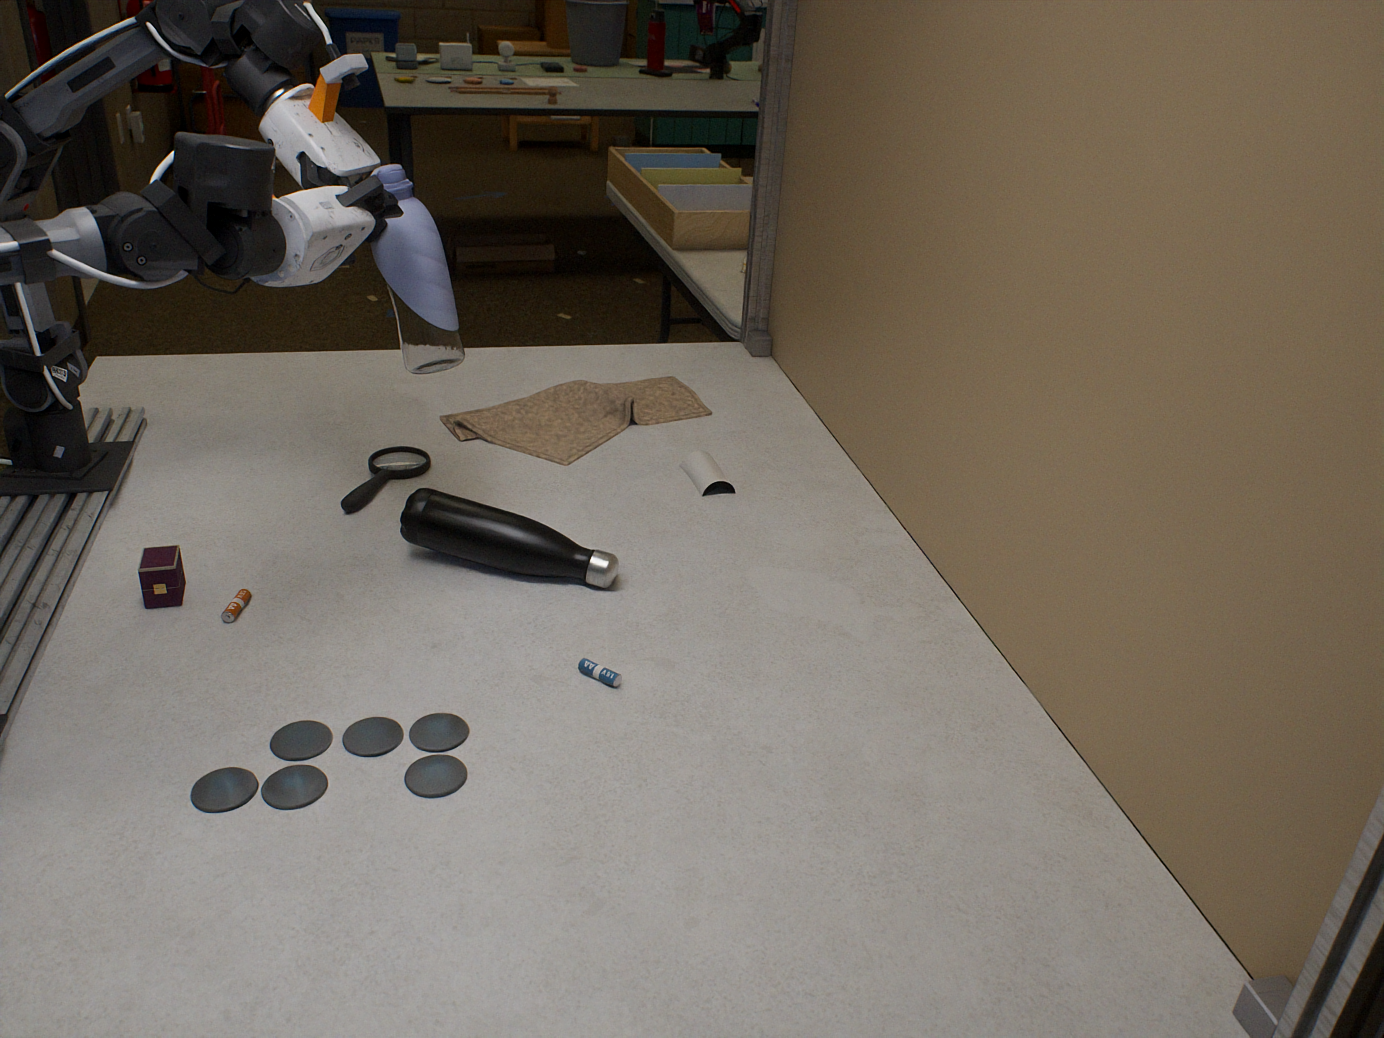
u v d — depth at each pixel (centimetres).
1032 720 119.4
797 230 191.4
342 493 153.9
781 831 103.1
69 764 105.3
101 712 111.9
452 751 109.9
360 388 185.3
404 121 406.1
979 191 129.0
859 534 152.3
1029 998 88.8
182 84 599.7
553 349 205.8
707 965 89.7
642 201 282.6
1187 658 97.6
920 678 124.7
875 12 154.8
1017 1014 87.4
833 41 170.6
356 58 120.2
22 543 132.6
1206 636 95.0
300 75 612.4
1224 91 89.4
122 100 487.8
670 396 185.8
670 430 178.0
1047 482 118.2
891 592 139.9
